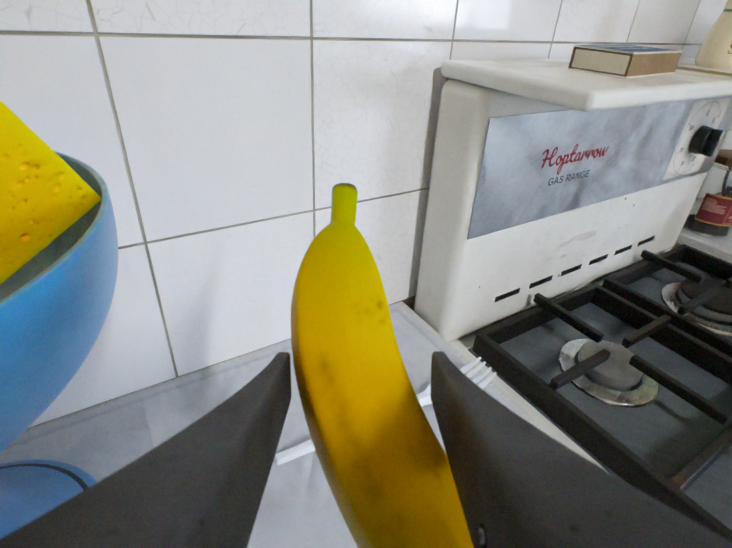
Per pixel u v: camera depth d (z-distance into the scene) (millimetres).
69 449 363
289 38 348
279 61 352
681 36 642
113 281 194
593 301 640
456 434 98
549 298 635
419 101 443
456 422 98
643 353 556
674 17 612
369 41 385
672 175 663
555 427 451
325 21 357
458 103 417
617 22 552
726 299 627
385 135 440
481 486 77
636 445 437
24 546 52
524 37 480
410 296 577
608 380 492
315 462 367
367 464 105
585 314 621
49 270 145
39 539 54
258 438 91
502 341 552
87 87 293
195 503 61
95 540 53
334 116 400
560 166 496
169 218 361
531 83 347
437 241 493
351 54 382
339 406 113
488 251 499
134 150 325
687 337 544
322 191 430
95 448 365
